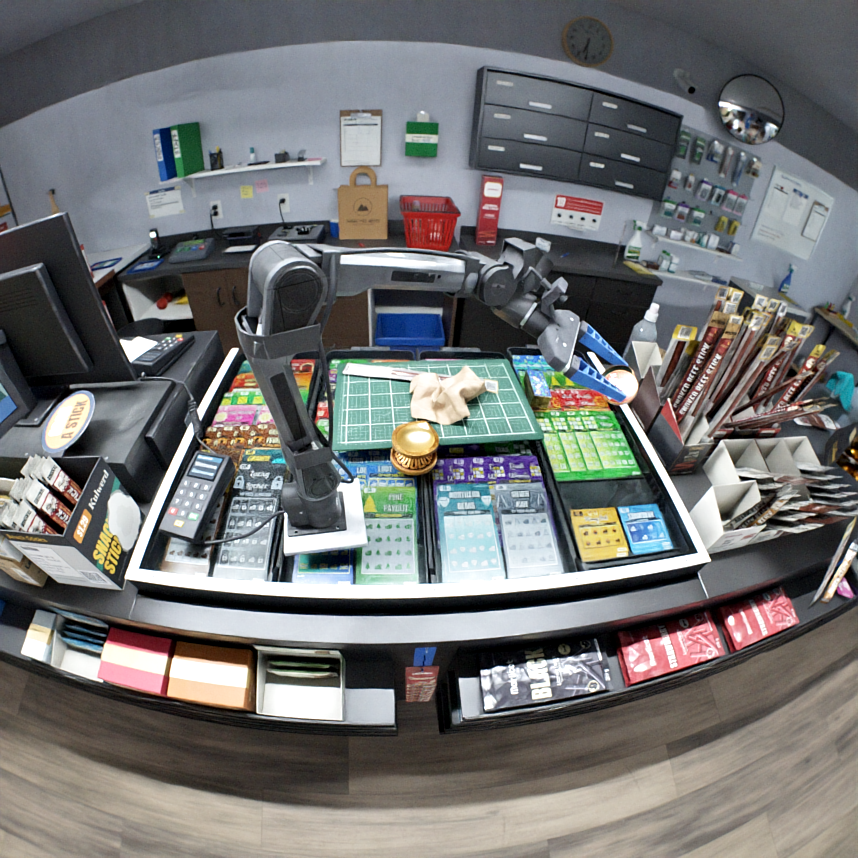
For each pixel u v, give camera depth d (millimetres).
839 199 1852
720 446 786
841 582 697
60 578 502
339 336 2182
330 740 1079
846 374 1104
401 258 416
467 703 589
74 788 711
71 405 587
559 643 650
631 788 939
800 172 1777
